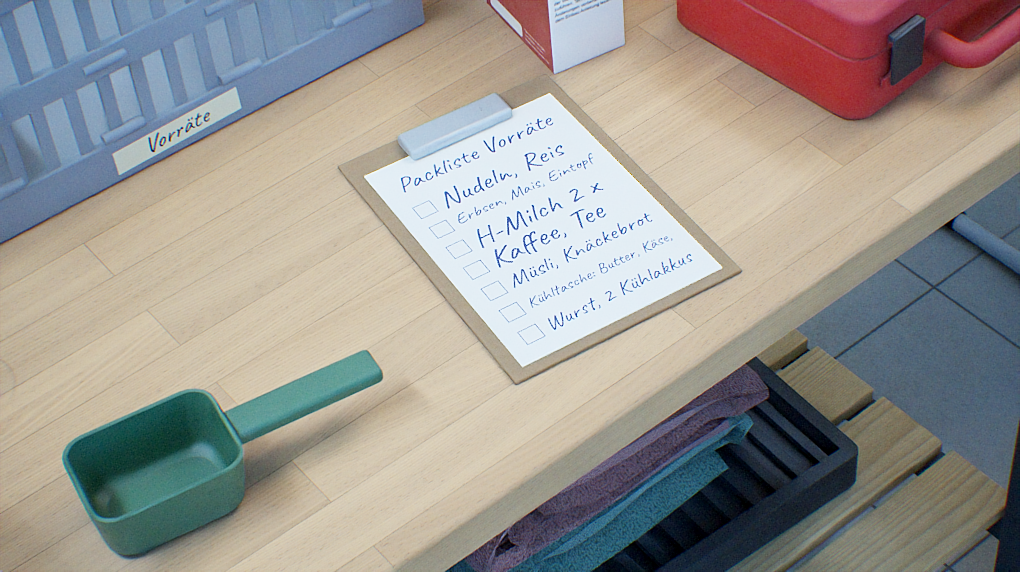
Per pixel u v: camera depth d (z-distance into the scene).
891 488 1.923
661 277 1.232
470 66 1.403
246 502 1.135
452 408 1.174
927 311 2.365
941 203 1.280
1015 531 1.862
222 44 1.433
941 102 1.336
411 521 1.116
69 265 1.288
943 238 2.451
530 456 1.143
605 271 1.240
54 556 1.117
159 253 1.290
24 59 1.239
